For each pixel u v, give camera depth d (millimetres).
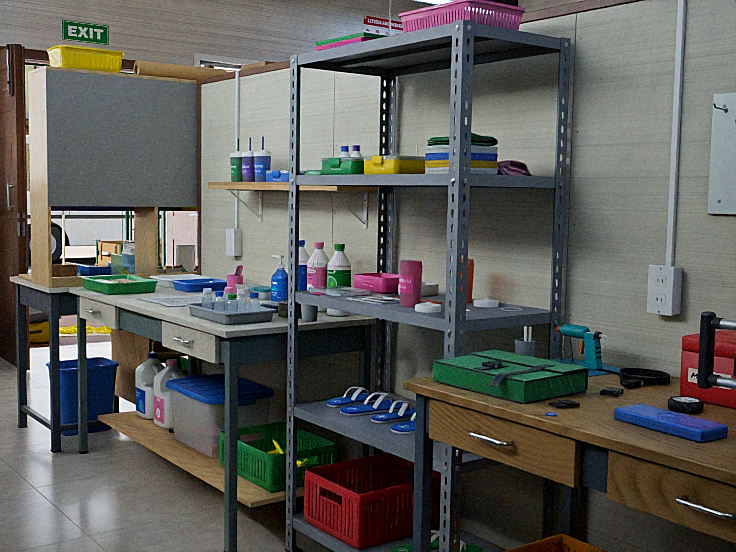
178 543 2988
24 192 5656
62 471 3727
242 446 3165
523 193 2601
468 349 2813
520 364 2036
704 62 2123
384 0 8062
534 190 2567
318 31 7667
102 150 3996
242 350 2859
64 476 3663
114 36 6603
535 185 2380
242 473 3173
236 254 3933
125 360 4496
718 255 2114
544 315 2443
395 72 3005
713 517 1477
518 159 2611
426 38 2287
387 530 2713
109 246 9125
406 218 3031
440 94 2869
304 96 3499
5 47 6141
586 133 2410
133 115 4069
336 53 2604
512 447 1836
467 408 1940
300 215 3556
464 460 2320
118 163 4045
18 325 4341
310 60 2714
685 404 1817
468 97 2206
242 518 3226
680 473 1523
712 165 2102
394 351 3112
